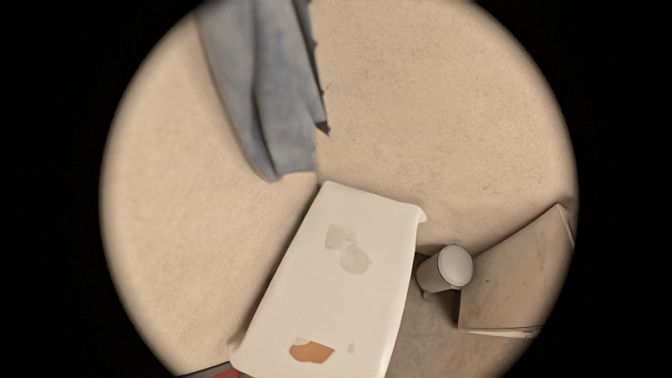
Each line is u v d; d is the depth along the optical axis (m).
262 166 0.381
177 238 0.266
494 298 0.656
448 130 0.485
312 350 0.423
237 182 0.403
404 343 0.874
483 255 0.890
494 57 0.265
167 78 0.164
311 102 0.310
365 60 0.415
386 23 0.314
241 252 0.485
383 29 0.330
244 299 0.546
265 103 0.253
